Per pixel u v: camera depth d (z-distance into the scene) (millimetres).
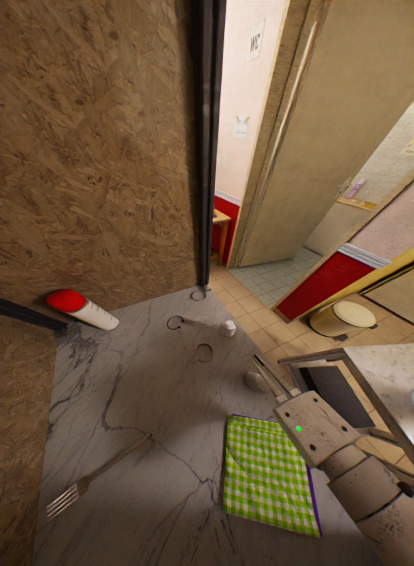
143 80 205
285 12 561
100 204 303
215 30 182
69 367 473
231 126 974
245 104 838
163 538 273
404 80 798
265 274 1860
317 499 301
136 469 329
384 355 593
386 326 1360
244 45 721
